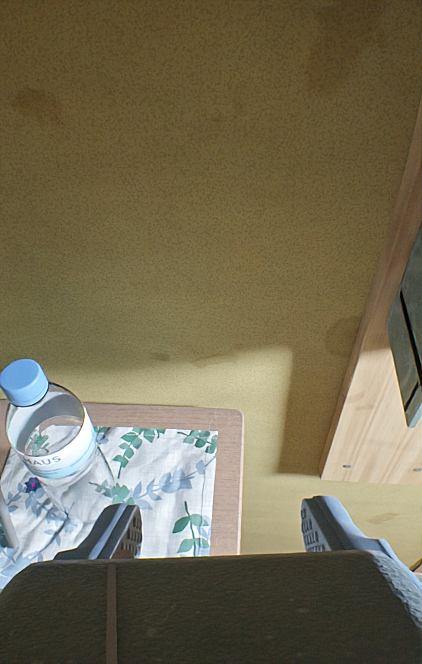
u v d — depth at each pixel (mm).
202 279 397
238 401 547
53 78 276
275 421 576
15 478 492
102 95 283
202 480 477
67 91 282
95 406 544
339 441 556
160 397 555
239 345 464
